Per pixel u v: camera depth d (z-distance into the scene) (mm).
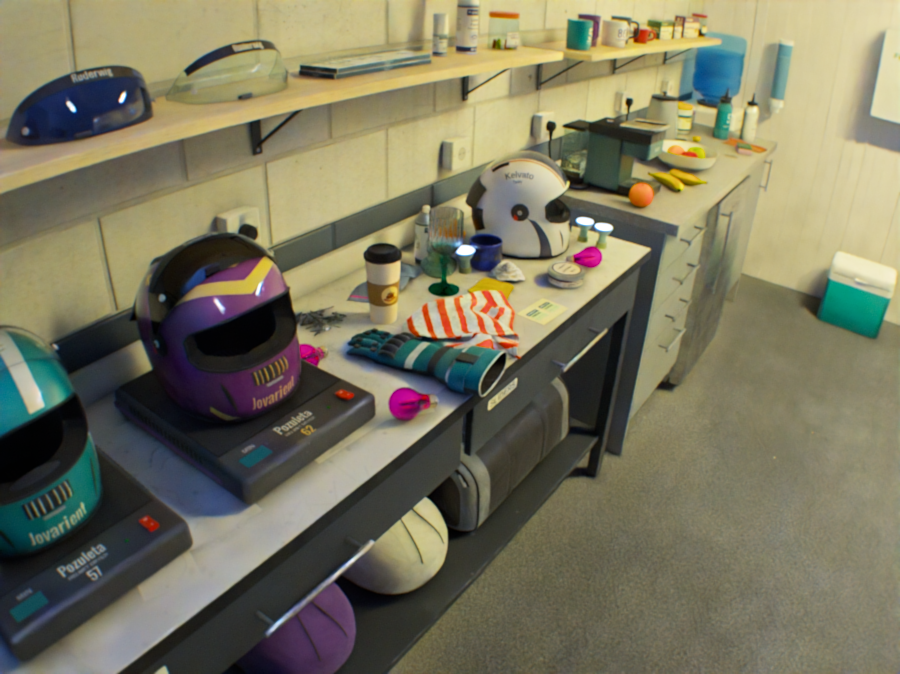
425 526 1658
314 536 1001
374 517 1147
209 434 1051
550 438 2108
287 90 1165
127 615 813
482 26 1866
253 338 1215
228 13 1193
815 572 1965
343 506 1041
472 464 1787
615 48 2170
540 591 1927
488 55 1645
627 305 1947
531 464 2043
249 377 1043
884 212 3297
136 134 895
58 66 960
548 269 1706
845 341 3277
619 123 2162
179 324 981
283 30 1316
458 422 1290
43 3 897
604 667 1698
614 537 2119
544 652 1742
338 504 1027
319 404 1139
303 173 1508
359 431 1180
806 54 3216
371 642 1552
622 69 2769
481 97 1984
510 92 2109
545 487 2051
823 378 2964
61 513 805
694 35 2943
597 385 2406
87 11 964
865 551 2029
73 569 794
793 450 2506
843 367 3053
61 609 742
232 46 1069
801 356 3130
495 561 2025
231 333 1232
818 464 2431
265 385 1066
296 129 1445
